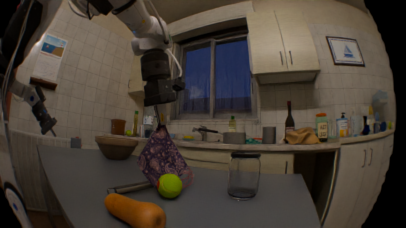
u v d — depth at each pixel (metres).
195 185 0.527
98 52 1.547
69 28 1.165
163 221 0.211
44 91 1.010
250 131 1.438
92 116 1.508
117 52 1.785
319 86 1.138
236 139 1.013
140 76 1.851
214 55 1.856
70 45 1.221
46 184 0.876
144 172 0.432
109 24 1.630
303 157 1.130
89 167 0.572
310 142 0.709
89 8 0.223
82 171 0.488
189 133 1.765
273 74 1.134
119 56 1.816
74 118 1.317
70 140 1.180
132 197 0.359
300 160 1.140
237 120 1.519
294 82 1.243
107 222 0.210
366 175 0.423
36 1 0.178
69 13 1.111
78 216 0.192
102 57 1.601
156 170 0.437
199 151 1.024
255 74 1.184
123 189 0.364
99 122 1.583
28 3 0.141
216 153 0.964
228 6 1.573
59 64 1.137
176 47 2.092
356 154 0.527
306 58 0.964
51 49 1.023
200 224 0.255
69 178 0.371
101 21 1.520
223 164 0.930
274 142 1.083
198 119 1.803
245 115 1.596
